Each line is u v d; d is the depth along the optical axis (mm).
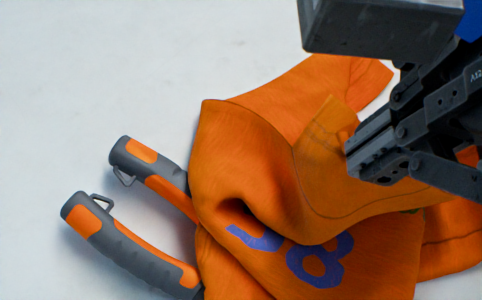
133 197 580
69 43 610
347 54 302
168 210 578
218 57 608
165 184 555
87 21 615
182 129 593
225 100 597
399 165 413
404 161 408
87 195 551
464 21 316
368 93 599
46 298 563
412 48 298
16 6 618
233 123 549
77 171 585
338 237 557
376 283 538
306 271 537
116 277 567
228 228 532
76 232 574
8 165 586
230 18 616
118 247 545
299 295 528
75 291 564
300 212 534
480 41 356
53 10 617
